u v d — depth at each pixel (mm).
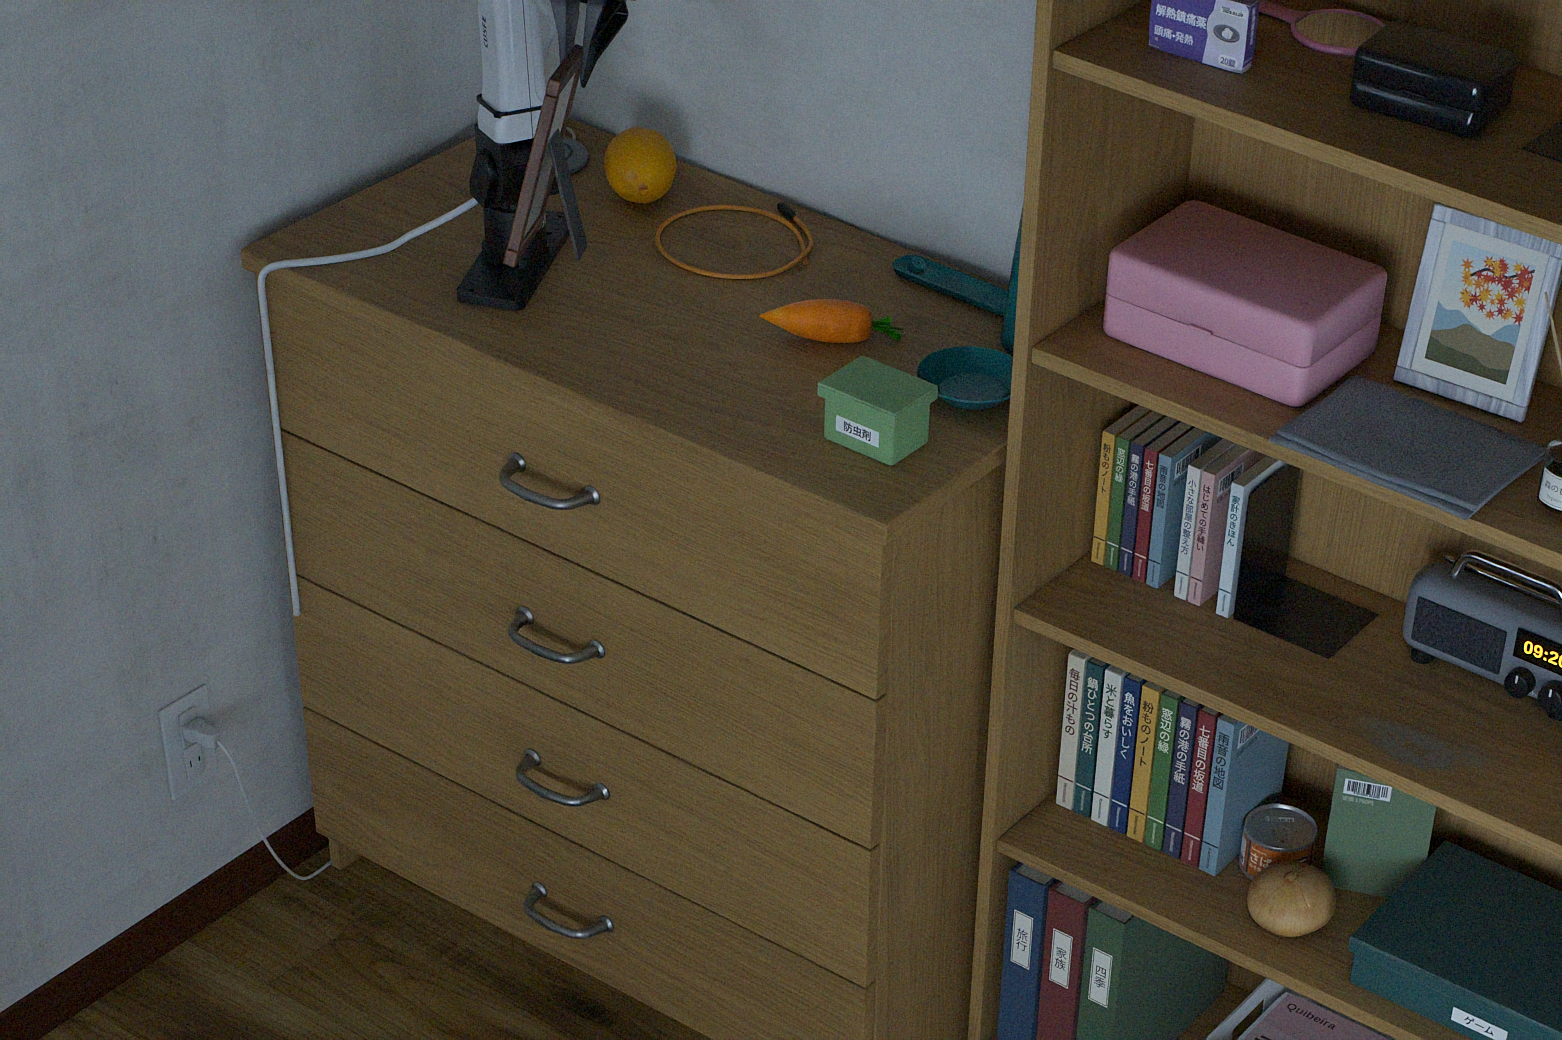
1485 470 2687
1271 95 2597
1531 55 2676
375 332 3063
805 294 3112
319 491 3248
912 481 2852
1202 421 2755
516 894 3425
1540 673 2899
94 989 3419
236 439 3258
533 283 3069
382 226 3161
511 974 3513
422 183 3240
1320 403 2757
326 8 3109
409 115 3277
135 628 3246
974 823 3217
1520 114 2603
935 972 3287
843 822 3048
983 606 3032
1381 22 2711
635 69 3305
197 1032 3402
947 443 2908
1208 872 3171
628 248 3161
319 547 3299
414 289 3064
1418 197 2814
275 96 3099
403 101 3260
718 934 3256
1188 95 2586
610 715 3168
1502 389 2774
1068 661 3128
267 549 3371
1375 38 2578
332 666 3398
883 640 2893
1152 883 3154
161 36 2940
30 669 3141
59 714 3203
